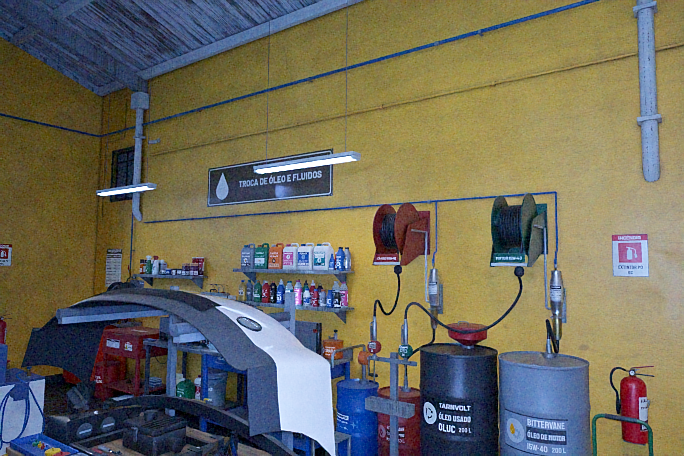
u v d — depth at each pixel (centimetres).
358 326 475.4
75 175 752.0
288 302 240.1
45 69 722.2
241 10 565.9
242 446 260.7
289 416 175.0
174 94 678.9
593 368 354.7
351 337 479.3
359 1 497.5
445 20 443.3
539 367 309.2
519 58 401.6
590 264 360.5
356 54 499.5
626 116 353.5
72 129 745.2
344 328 484.9
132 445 253.7
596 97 365.9
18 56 693.4
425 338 433.3
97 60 659.1
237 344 182.9
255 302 523.0
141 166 714.4
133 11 595.8
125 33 640.2
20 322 683.3
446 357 346.0
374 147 478.8
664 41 343.0
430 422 351.5
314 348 461.8
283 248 523.0
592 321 357.2
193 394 550.1
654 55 338.3
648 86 336.2
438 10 448.2
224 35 608.6
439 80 442.7
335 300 465.9
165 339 579.6
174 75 681.9
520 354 358.1
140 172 706.0
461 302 416.2
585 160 367.3
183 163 656.2
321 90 523.5
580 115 371.5
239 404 554.7
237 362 174.2
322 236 509.1
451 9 440.6
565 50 381.1
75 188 751.3
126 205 730.6
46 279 712.8
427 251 436.7
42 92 717.6
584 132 369.1
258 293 528.7
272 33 568.4
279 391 175.1
